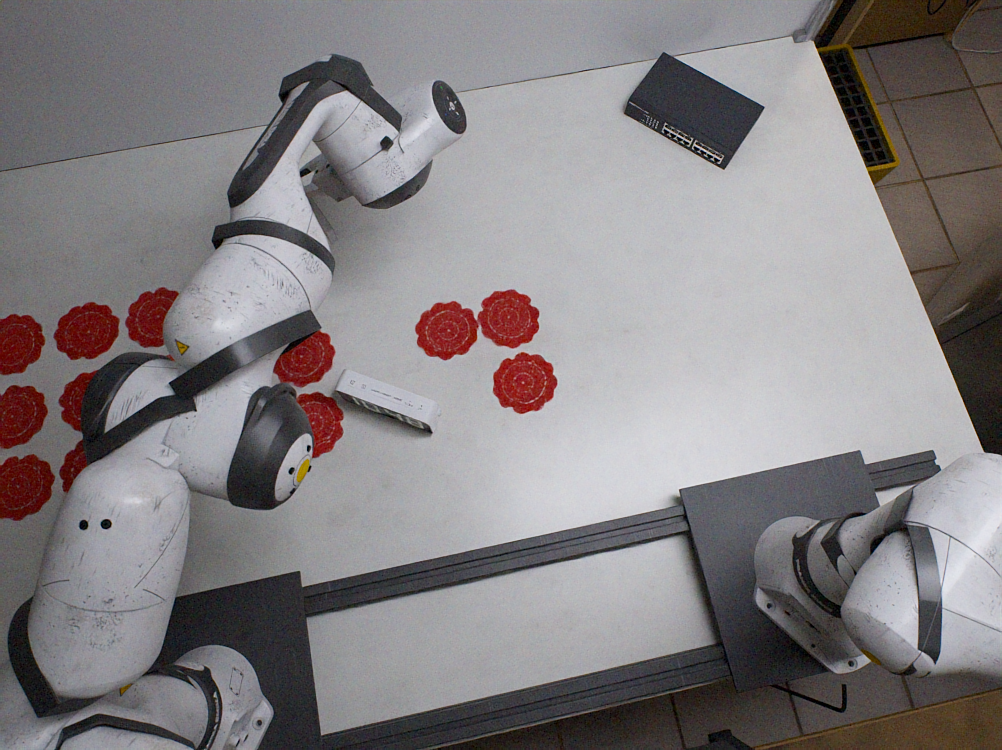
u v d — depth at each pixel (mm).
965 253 2118
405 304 1169
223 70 1124
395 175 812
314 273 668
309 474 1086
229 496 615
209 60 1098
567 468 1092
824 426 1116
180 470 612
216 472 606
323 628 1021
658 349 1151
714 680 1006
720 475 1092
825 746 1557
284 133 698
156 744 617
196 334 587
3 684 576
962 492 672
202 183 1232
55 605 547
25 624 570
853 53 2163
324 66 754
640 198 1232
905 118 2256
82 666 556
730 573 1004
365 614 1027
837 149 1265
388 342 1150
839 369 1144
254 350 603
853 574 786
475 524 1066
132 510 547
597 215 1221
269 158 678
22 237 1198
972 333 1476
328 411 1112
